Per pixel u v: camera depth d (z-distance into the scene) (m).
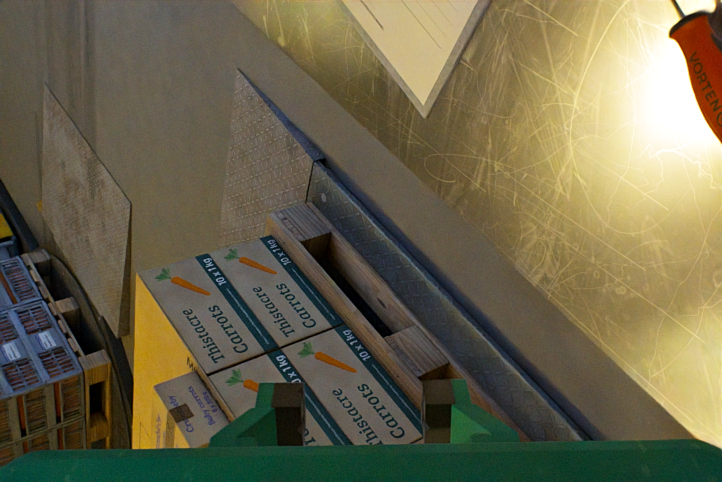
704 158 0.398
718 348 0.419
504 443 0.226
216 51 2.761
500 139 0.504
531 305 1.863
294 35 0.658
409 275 2.134
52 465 0.220
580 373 1.796
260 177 2.697
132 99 3.484
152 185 3.561
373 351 2.087
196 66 2.912
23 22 4.466
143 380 2.354
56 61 4.182
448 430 0.263
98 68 3.717
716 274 0.409
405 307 2.169
